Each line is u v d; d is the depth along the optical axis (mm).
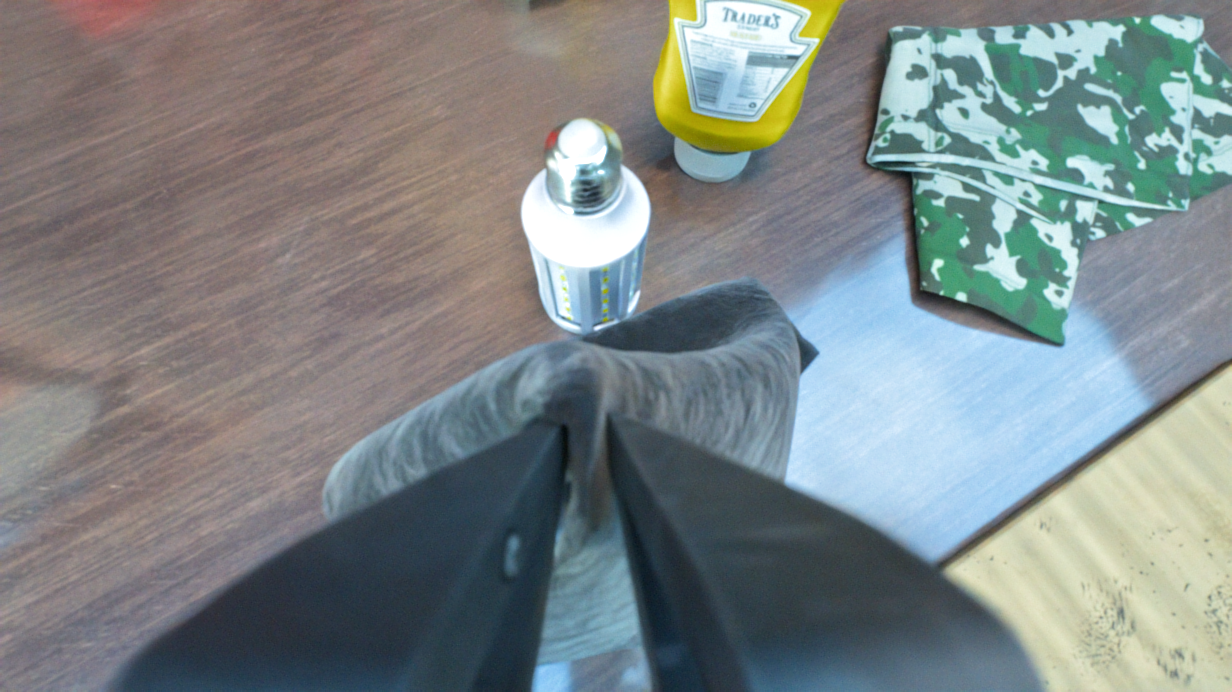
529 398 108
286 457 275
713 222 320
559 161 194
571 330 293
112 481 270
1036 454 279
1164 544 256
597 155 193
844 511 60
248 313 299
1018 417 285
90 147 333
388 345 294
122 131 337
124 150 332
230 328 296
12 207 319
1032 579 250
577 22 369
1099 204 324
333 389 286
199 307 300
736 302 278
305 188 325
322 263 309
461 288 305
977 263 297
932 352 296
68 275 306
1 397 283
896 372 292
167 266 308
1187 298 308
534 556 88
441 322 299
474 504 67
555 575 120
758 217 322
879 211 324
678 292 306
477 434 128
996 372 293
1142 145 335
